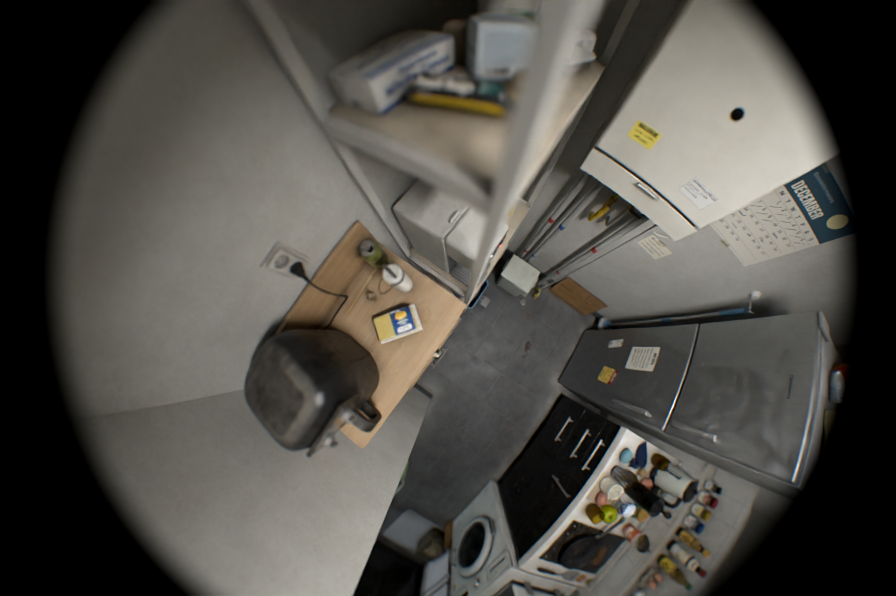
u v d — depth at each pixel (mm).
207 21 78
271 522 213
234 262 302
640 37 256
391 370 615
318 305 588
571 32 57
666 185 380
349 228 571
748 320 406
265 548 162
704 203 327
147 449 133
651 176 396
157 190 135
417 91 241
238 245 295
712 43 114
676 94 221
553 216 984
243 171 238
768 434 192
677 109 240
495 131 257
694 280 686
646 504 493
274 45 146
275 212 336
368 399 553
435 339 637
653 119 292
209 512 147
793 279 281
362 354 566
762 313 451
